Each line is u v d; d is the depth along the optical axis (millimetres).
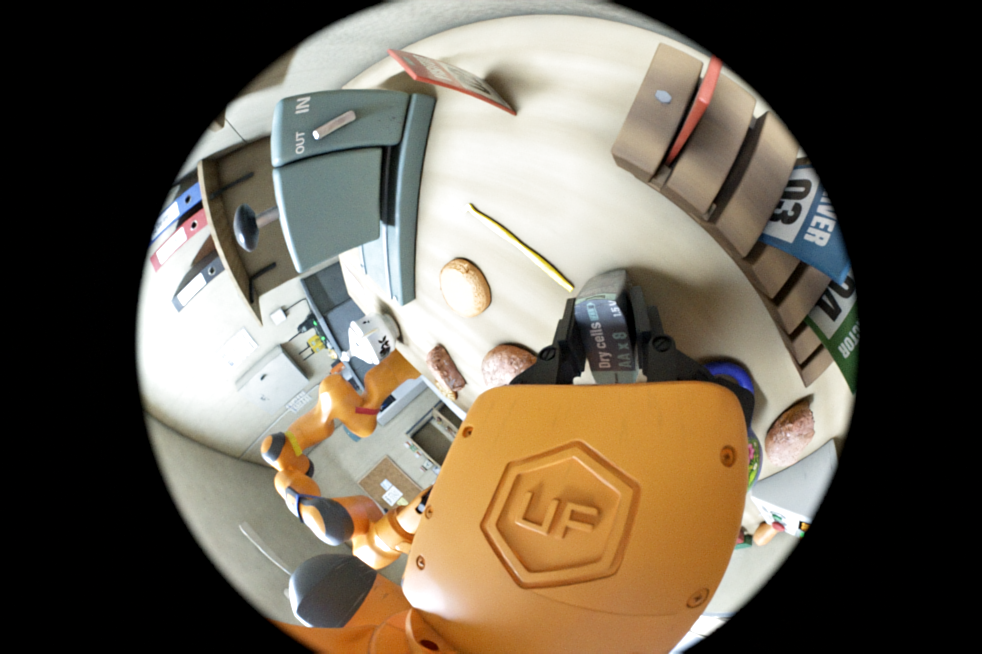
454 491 54
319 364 1273
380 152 107
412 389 2243
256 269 493
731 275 67
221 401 427
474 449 63
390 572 1031
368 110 64
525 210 136
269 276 590
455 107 95
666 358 60
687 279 92
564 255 141
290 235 93
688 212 64
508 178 126
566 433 51
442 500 53
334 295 816
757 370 70
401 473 1864
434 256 227
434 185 164
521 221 144
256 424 770
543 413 60
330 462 1617
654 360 63
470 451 63
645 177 62
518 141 101
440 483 59
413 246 231
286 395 960
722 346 91
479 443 64
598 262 129
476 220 166
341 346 938
